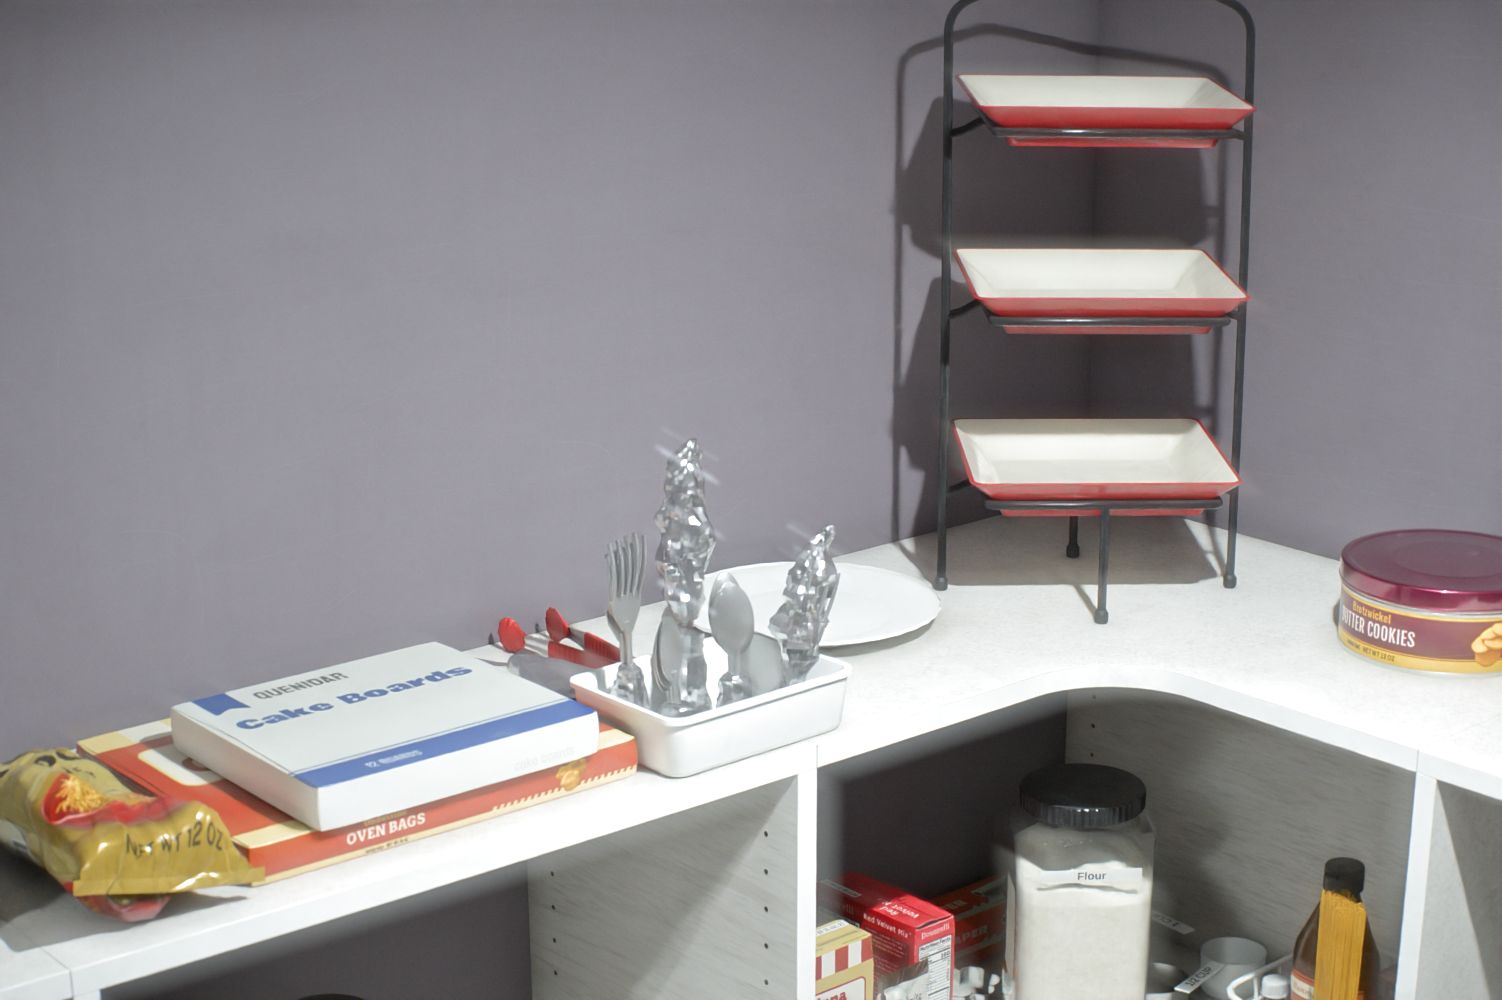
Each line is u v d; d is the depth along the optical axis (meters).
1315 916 2.266
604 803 1.881
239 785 1.825
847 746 2.016
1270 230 2.441
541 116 2.144
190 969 2.089
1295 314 2.437
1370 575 2.150
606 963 2.234
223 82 1.945
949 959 2.312
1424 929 2.001
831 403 2.425
